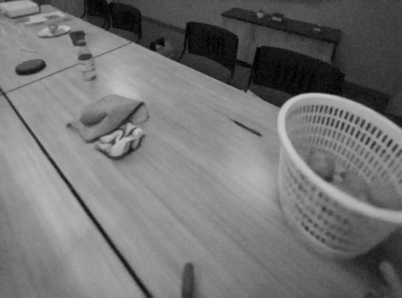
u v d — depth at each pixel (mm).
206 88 1014
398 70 1890
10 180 603
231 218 535
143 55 1291
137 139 702
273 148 724
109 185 599
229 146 726
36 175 618
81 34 1361
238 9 2586
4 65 1145
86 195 574
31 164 648
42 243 480
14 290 415
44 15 1912
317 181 370
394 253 483
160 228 512
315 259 469
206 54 1551
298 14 2249
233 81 2270
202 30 1507
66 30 1581
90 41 1449
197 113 863
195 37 1550
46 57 1236
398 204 387
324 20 2117
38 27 1650
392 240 504
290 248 485
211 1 2878
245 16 2340
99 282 428
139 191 587
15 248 471
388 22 1822
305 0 2162
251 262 462
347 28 2020
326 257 470
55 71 1107
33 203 553
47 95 936
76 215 531
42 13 1962
